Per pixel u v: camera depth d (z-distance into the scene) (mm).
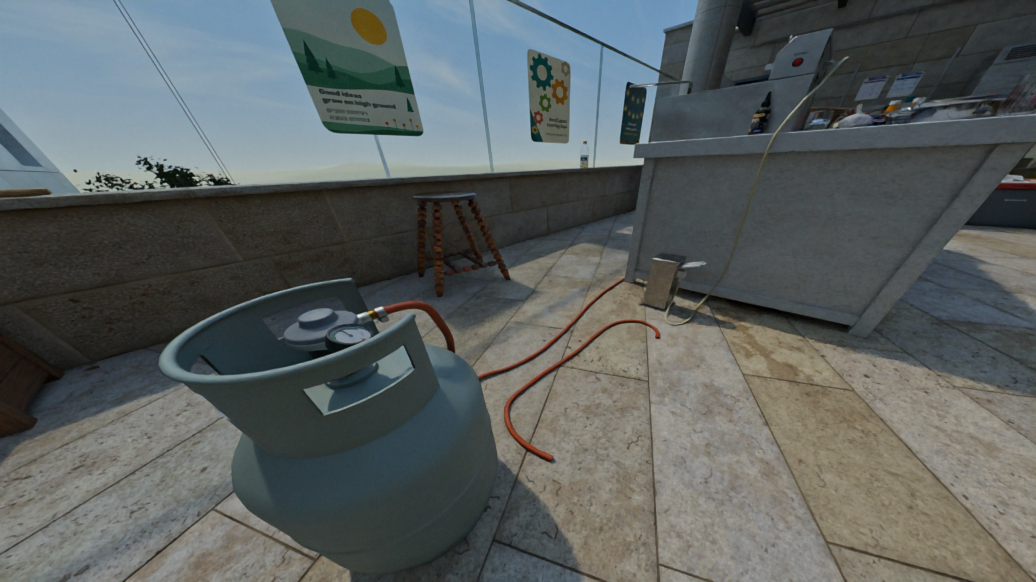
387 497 291
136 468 635
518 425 709
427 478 316
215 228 1107
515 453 640
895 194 815
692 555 465
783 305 1111
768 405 741
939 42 3214
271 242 1243
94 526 532
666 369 881
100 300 975
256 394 223
